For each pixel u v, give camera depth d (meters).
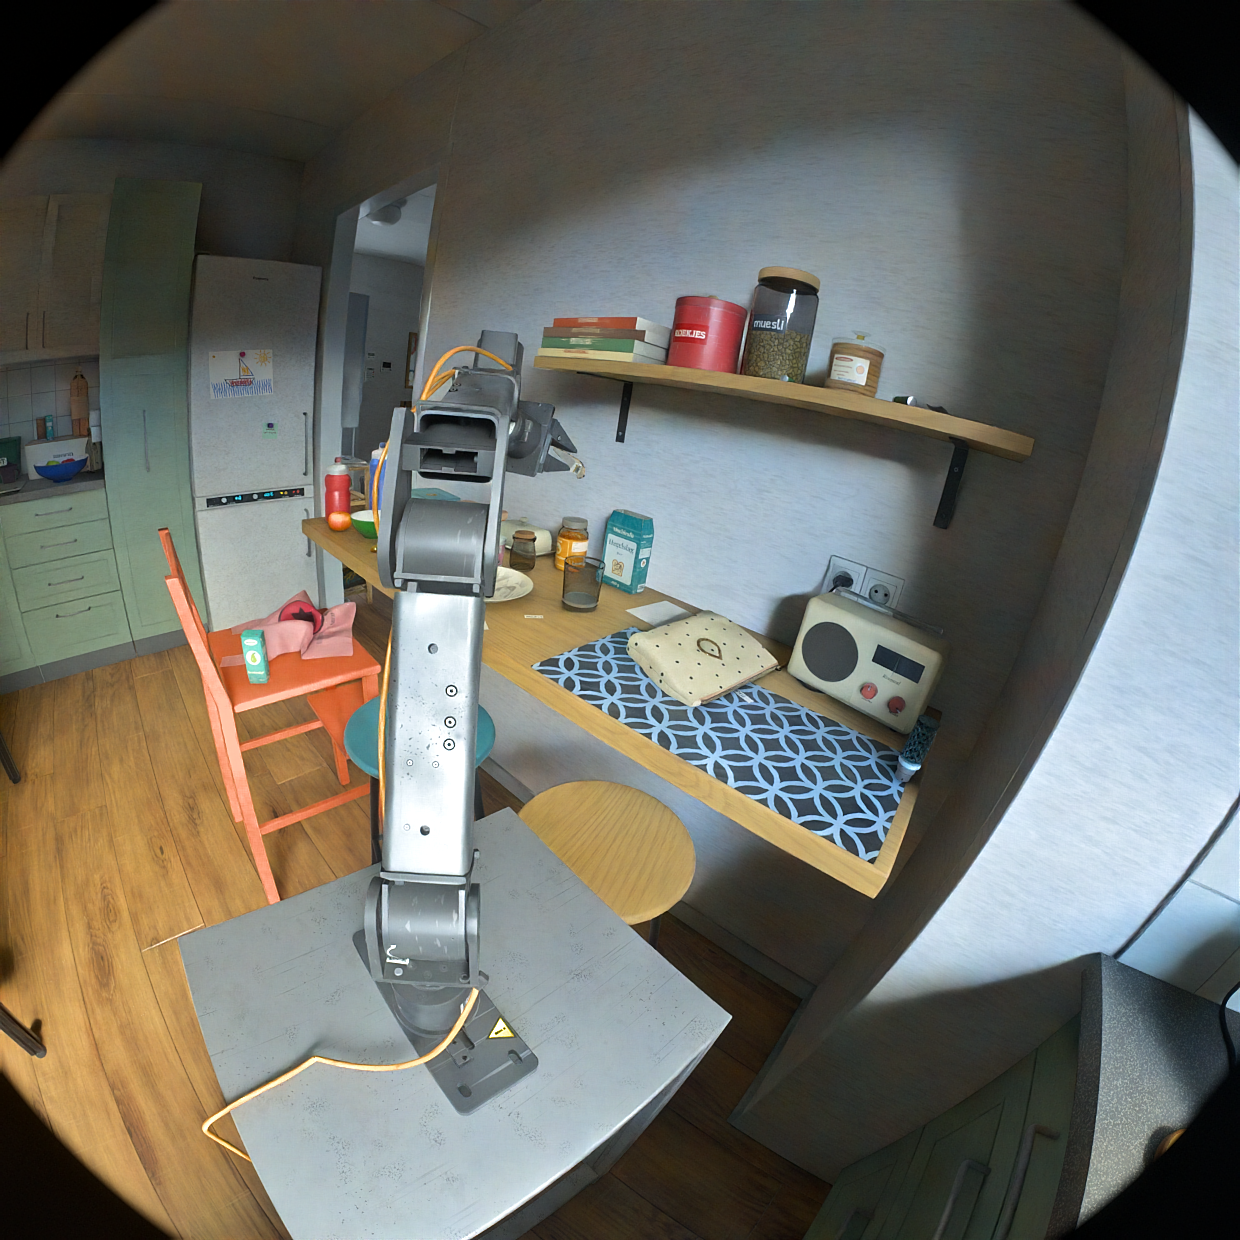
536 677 0.757
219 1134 0.572
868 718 0.772
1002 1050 0.446
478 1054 0.313
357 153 1.654
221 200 1.795
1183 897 0.300
